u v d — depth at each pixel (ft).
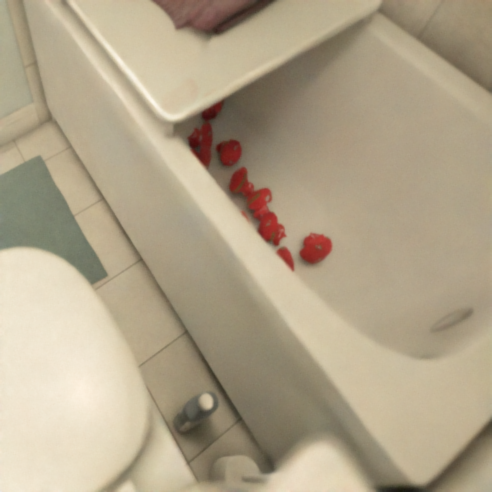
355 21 2.266
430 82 2.240
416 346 1.955
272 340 1.858
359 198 2.935
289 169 3.382
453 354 1.566
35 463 1.482
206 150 3.189
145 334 3.272
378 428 1.426
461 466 1.371
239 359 2.339
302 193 3.297
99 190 3.931
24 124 4.191
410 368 1.516
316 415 1.786
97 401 1.576
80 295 1.790
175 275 2.741
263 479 1.965
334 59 2.701
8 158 4.146
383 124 2.577
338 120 2.862
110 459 1.489
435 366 1.519
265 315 1.753
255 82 3.420
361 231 2.988
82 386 1.602
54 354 1.662
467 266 2.259
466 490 1.238
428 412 1.445
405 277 2.685
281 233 3.019
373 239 2.915
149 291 3.440
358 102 2.671
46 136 4.267
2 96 3.827
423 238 2.565
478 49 2.129
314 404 1.760
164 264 2.860
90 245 3.648
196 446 2.892
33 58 3.712
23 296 1.784
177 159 1.998
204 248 2.105
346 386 1.493
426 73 2.244
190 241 2.237
